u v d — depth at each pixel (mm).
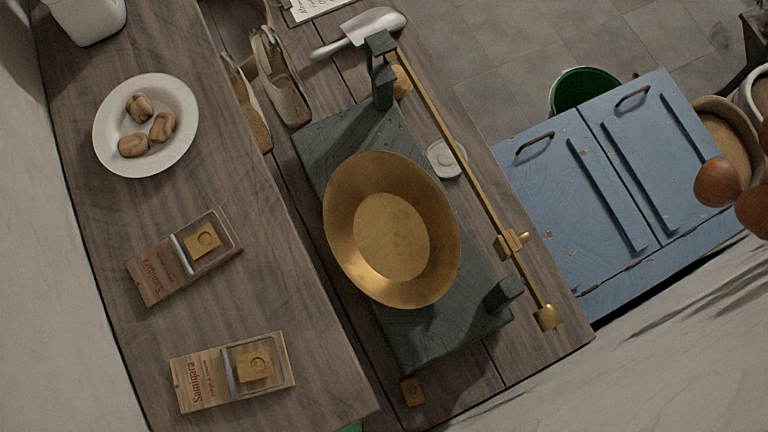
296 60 1159
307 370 475
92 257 505
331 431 461
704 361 384
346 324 1002
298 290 496
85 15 527
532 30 2172
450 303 936
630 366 545
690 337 505
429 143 1101
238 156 533
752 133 1498
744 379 286
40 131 516
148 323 487
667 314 770
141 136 525
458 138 1104
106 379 432
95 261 504
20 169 439
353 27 1167
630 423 343
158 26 579
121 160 519
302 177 1083
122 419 425
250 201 520
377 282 871
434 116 866
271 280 498
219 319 488
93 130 529
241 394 459
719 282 762
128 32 578
